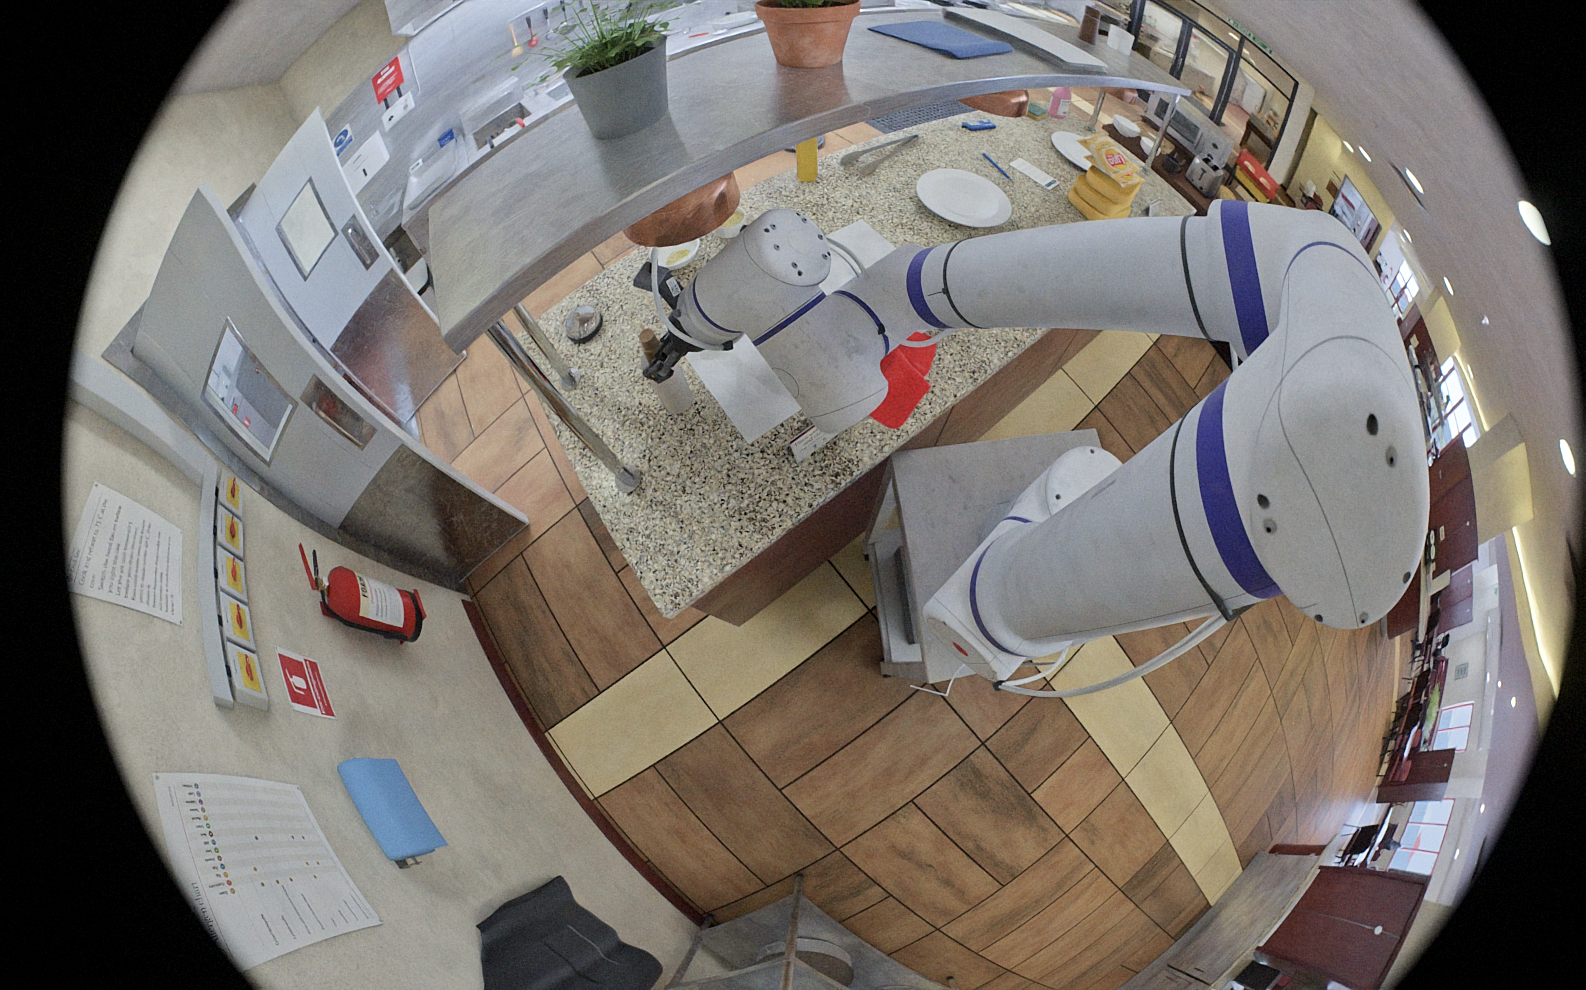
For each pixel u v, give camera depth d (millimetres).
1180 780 1380
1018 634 522
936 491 945
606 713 1541
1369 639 1368
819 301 551
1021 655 548
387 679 816
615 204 380
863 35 533
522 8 927
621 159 407
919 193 1046
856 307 570
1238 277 203
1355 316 71
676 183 404
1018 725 1532
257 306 217
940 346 948
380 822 314
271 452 484
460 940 248
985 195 1074
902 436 889
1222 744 1407
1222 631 1593
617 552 1729
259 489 431
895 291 565
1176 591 242
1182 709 1497
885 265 589
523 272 363
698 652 1624
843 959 965
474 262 369
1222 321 244
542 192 398
